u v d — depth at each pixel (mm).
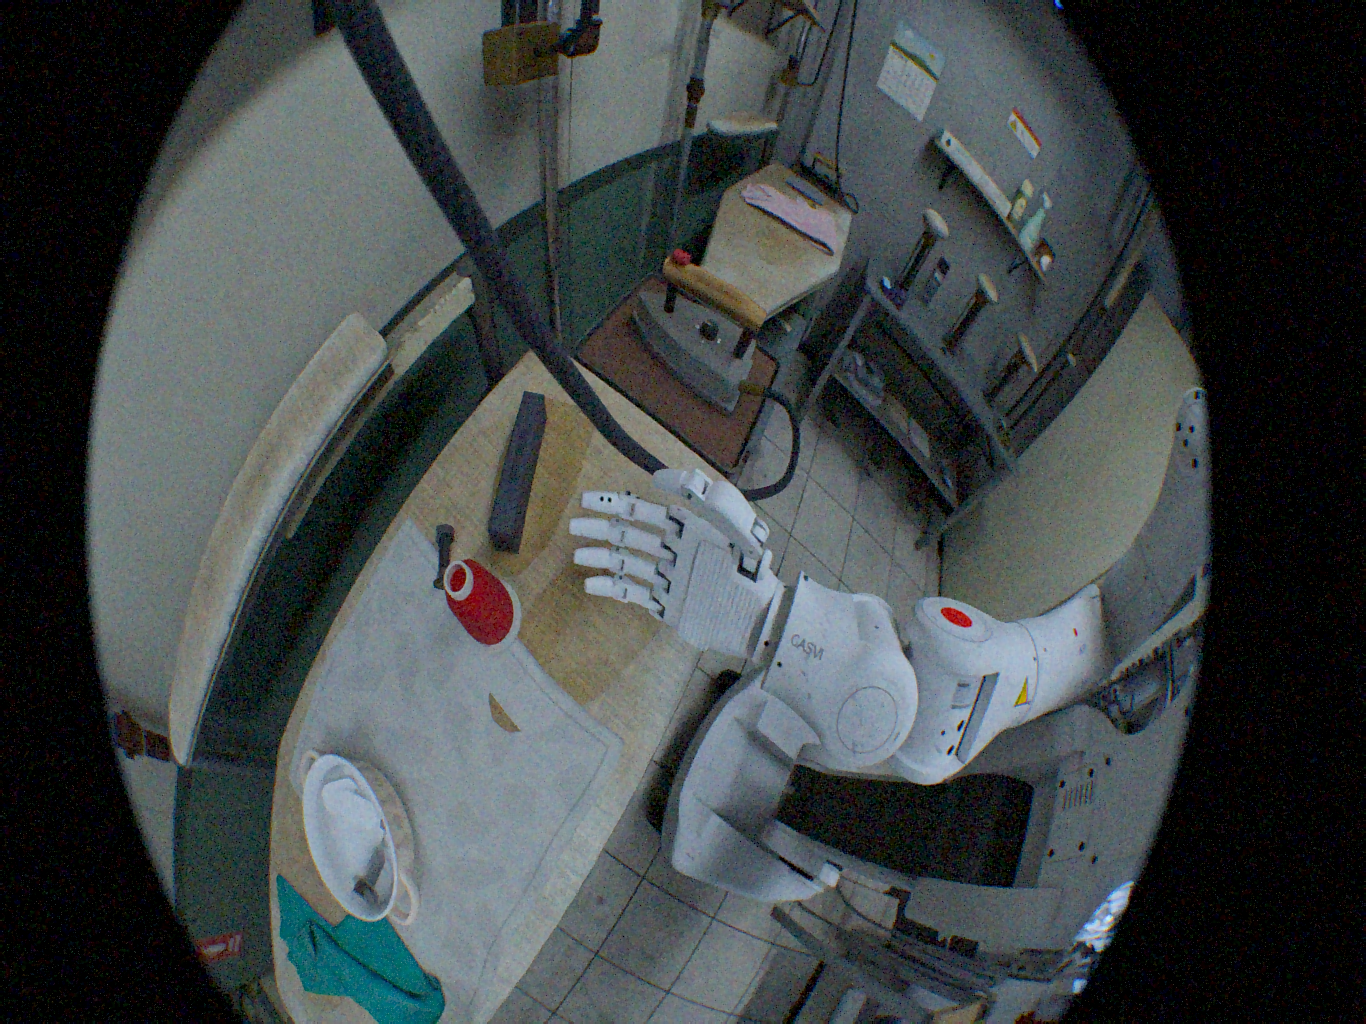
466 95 245
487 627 276
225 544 131
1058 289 562
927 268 1159
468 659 312
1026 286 736
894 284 1106
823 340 1868
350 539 406
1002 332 983
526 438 363
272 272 144
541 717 306
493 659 317
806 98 1021
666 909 893
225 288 90
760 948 839
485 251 96
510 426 418
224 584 121
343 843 185
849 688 176
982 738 140
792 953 824
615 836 981
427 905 202
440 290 314
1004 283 843
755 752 879
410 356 302
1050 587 661
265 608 251
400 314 346
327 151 137
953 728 148
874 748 170
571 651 335
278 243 136
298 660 333
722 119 666
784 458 1661
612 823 282
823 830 431
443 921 200
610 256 757
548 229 429
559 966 745
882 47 603
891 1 397
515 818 265
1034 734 148
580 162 493
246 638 214
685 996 741
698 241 1206
